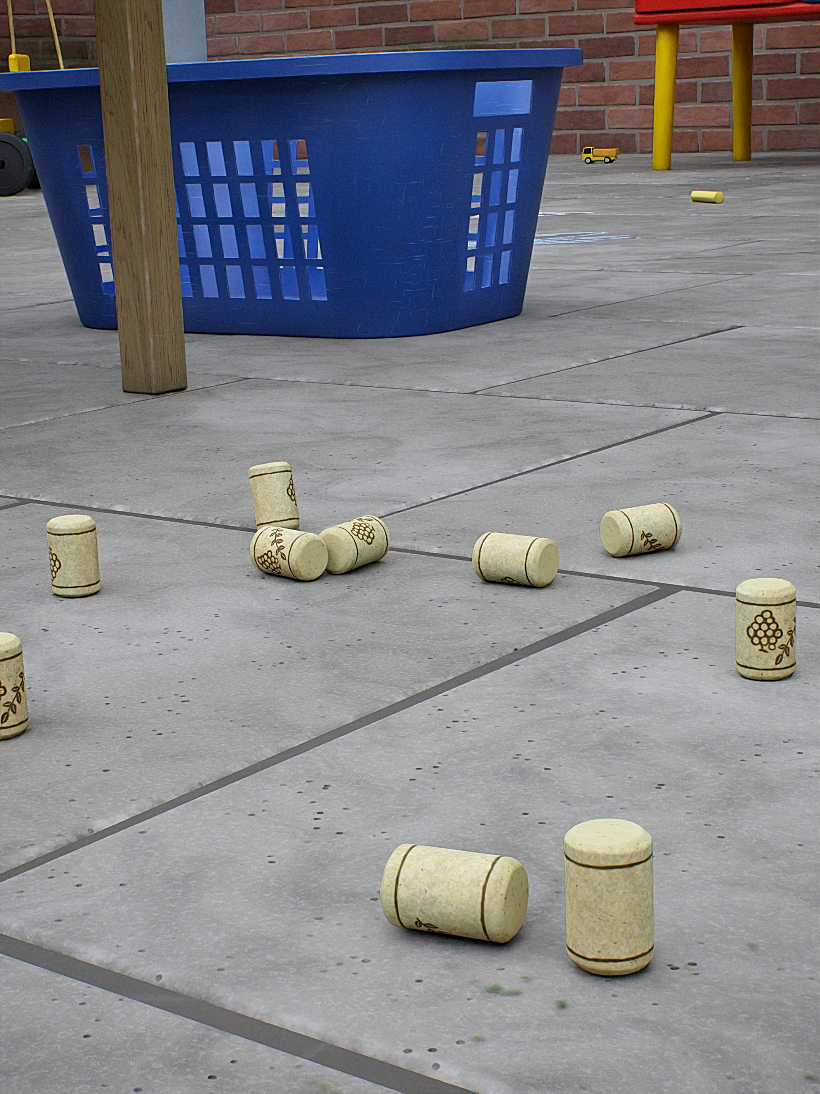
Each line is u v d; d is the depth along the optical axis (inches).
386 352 72.36
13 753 29.52
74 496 48.43
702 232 121.36
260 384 65.96
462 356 70.48
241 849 25.36
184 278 92.07
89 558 38.56
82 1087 19.52
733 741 28.75
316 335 77.42
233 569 40.50
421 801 26.82
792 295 85.53
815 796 26.42
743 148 218.08
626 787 27.04
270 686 32.35
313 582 39.14
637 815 25.99
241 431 56.86
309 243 90.55
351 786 27.51
